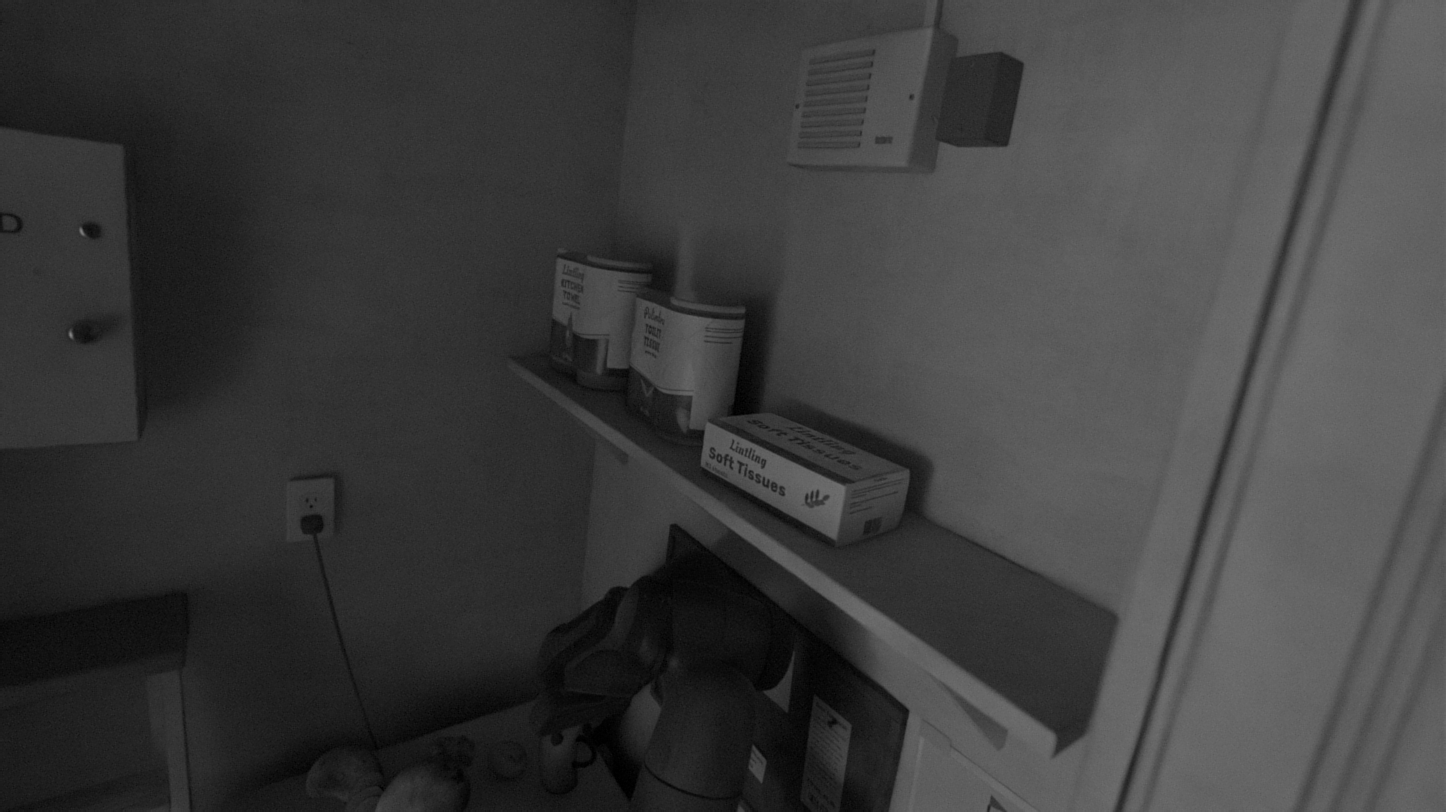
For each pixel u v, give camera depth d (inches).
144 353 40.44
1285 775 10.12
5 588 39.25
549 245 53.69
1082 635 23.62
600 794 50.97
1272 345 10.08
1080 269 26.27
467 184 48.96
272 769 50.66
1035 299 27.74
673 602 30.25
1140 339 24.61
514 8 48.01
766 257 41.27
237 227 41.64
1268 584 10.37
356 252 45.80
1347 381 9.60
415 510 52.39
